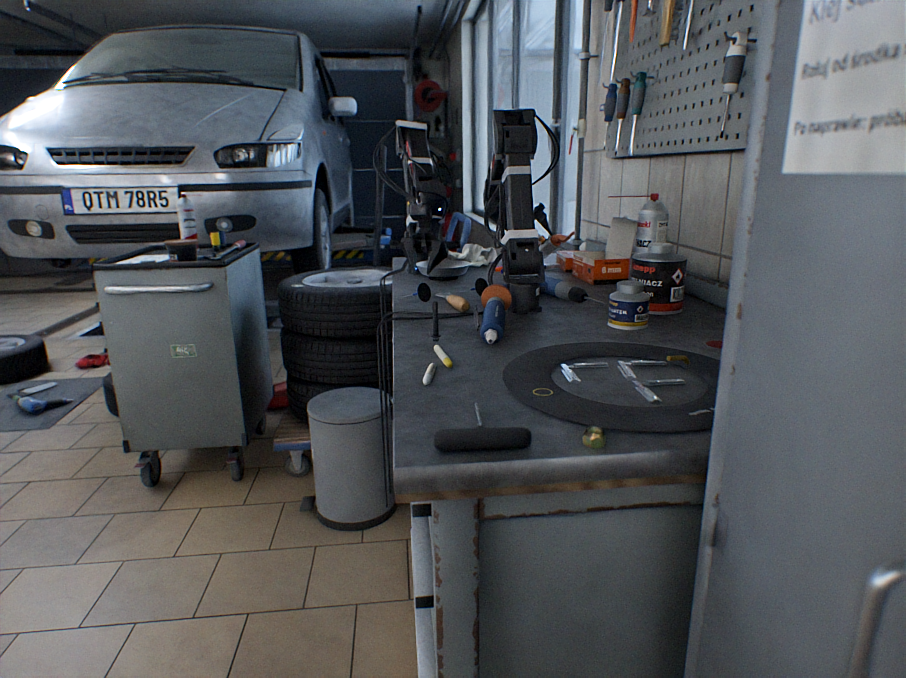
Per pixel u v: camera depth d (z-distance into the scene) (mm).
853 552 382
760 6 1072
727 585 535
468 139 5745
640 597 761
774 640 469
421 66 7270
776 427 456
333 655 1466
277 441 2232
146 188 2758
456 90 6153
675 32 1392
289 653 1474
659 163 1549
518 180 1216
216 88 3332
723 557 540
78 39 6494
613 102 1701
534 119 1305
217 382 2158
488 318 999
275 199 2981
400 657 1458
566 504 656
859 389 372
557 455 605
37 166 2735
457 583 663
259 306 2535
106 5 5208
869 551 369
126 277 2023
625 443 630
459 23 5671
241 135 2901
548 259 1929
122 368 2106
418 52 7066
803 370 423
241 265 2268
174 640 1520
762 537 480
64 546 1911
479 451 616
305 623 1572
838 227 384
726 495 531
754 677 499
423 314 1201
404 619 1581
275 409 2998
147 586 1720
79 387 3330
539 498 650
